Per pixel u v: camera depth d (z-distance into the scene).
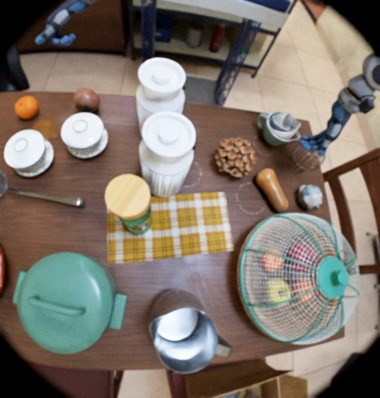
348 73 2.058
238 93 1.751
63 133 0.502
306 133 0.736
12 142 0.466
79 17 1.264
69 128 0.500
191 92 1.425
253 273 0.540
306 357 1.191
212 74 1.767
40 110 0.575
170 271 0.509
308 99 1.914
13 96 0.573
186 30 1.716
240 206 0.597
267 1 0.530
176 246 0.528
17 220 0.476
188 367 0.303
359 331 1.302
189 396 0.569
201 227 0.554
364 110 0.332
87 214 0.514
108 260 0.490
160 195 0.543
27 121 0.557
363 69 0.350
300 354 1.191
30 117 0.547
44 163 0.519
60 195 0.497
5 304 0.412
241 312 0.509
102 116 0.605
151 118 0.393
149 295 0.484
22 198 0.493
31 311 0.334
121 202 0.302
